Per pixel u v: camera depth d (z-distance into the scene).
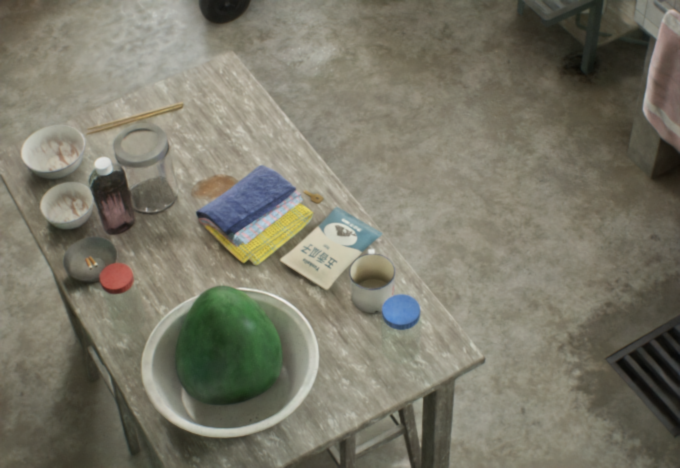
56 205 2.658
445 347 2.390
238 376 2.202
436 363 2.366
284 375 2.359
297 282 2.512
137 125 2.585
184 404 2.324
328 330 2.429
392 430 2.844
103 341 2.434
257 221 2.570
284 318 2.341
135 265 2.560
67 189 2.658
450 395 2.498
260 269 2.538
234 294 2.235
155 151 2.532
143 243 2.598
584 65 3.938
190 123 2.831
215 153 2.764
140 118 2.843
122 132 2.573
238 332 2.184
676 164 3.664
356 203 2.646
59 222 2.575
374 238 2.556
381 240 2.575
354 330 2.427
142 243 2.598
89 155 2.778
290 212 2.601
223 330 2.180
